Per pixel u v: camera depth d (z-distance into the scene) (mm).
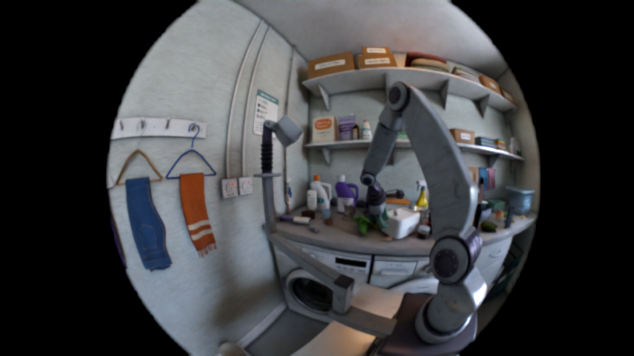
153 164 203
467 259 80
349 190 972
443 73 509
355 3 343
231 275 510
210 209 468
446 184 139
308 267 224
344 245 574
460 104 678
